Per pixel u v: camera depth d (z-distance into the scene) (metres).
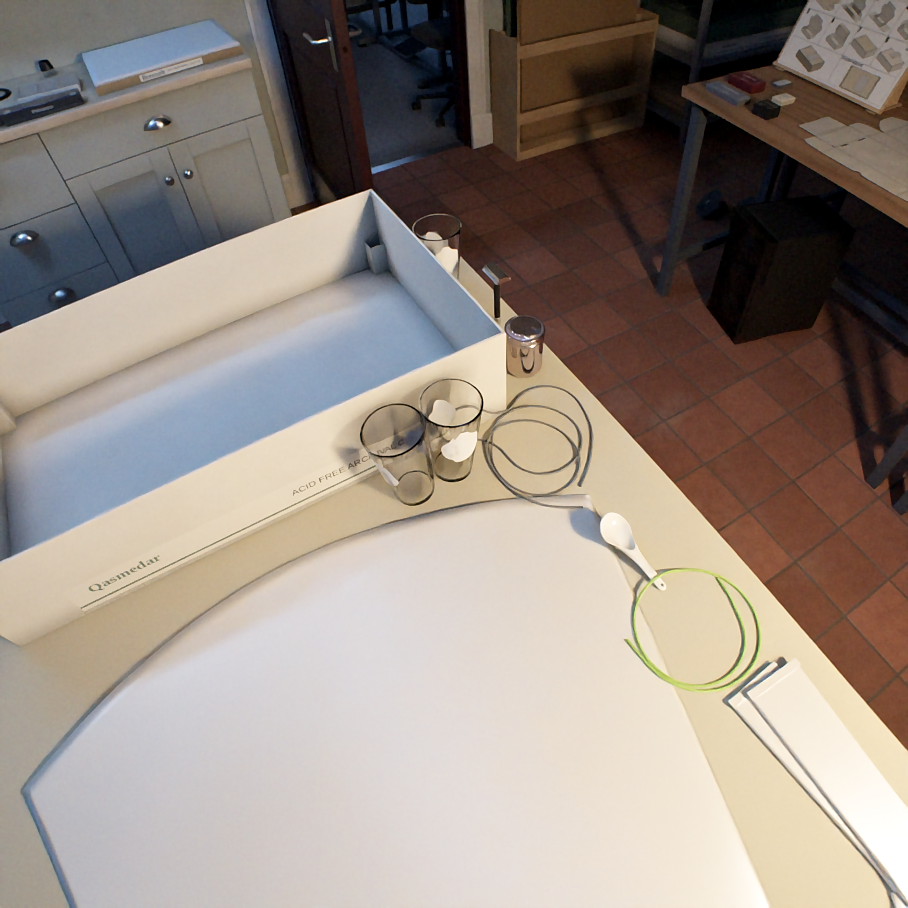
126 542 0.789
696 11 2.938
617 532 0.880
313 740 0.735
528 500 0.932
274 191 2.425
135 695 0.768
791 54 1.912
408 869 0.647
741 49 3.030
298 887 0.637
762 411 2.134
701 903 0.614
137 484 0.972
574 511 0.920
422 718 0.750
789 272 2.089
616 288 2.545
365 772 0.712
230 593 0.860
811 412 2.125
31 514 0.942
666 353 2.313
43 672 0.791
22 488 0.974
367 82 3.948
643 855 0.646
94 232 2.146
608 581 0.853
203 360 1.137
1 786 0.704
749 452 2.031
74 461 1.005
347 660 0.796
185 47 2.025
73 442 1.030
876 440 2.043
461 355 0.886
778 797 0.677
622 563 0.871
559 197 2.974
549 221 2.849
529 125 3.162
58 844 0.664
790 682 0.744
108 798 0.693
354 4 4.358
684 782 0.692
